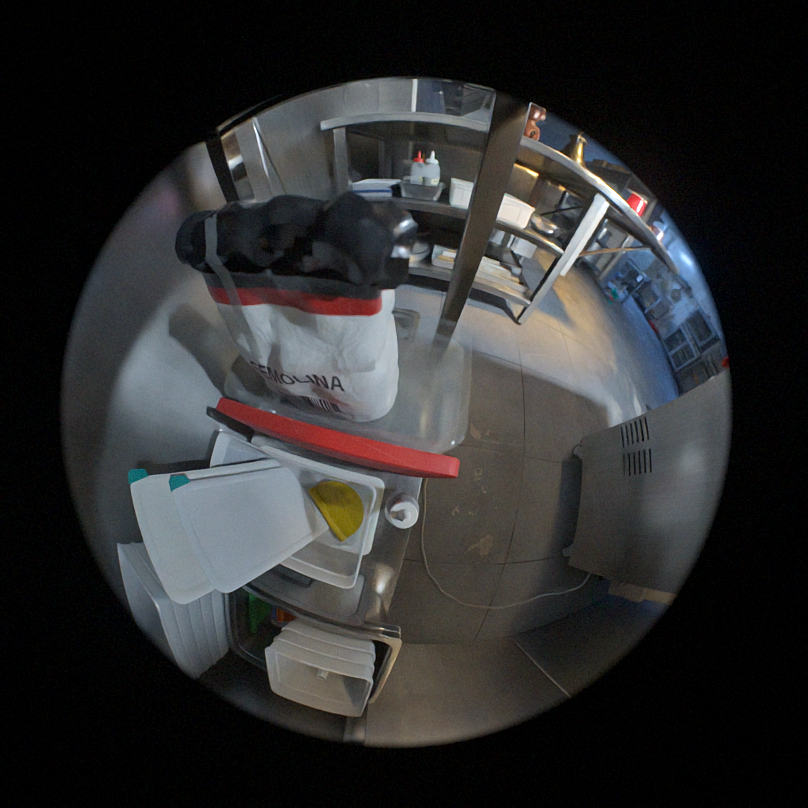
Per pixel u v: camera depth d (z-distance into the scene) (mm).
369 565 350
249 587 170
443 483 581
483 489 575
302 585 246
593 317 1011
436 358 512
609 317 1094
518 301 704
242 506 227
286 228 66
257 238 66
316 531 311
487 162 81
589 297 1155
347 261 79
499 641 319
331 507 363
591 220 207
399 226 81
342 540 333
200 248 59
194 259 63
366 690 79
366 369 167
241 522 204
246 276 87
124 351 86
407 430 460
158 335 148
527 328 836
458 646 332
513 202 319
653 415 217
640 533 160
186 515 132
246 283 94
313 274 95
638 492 221
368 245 73
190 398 258
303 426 186
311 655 107
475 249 212
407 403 482
